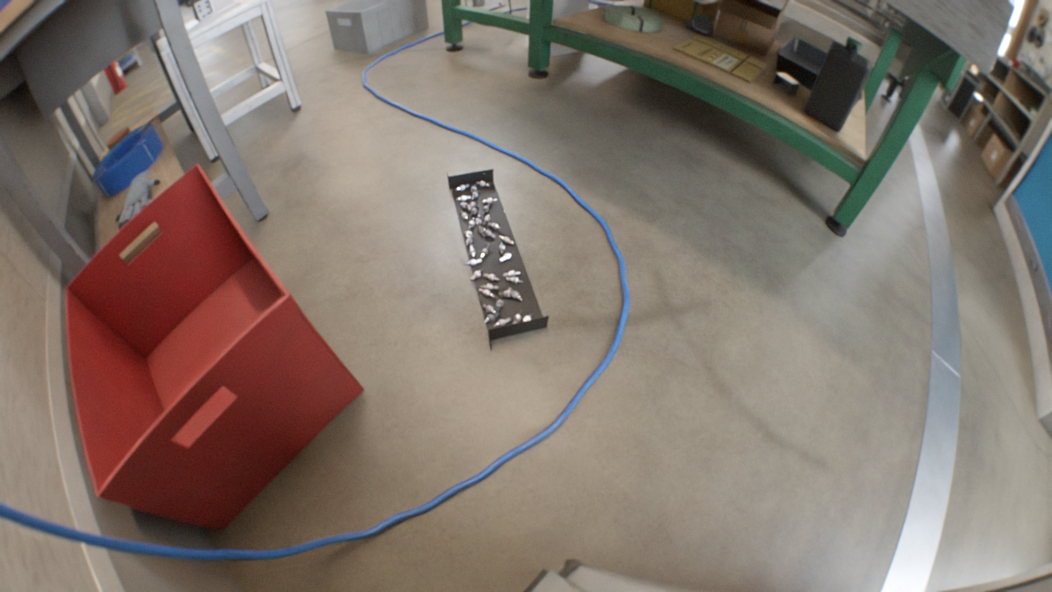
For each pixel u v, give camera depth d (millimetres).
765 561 511
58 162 591
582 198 970
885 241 966
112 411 401
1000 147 1452
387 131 1136
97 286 490
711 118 1257
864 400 672
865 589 444
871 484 566
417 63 1441
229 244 761
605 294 810
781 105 924
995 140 1539
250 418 464
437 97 1258
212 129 658
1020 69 1021
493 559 530
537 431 650
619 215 941
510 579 513
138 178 712
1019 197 1018
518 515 571
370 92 1299
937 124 1861
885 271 891
